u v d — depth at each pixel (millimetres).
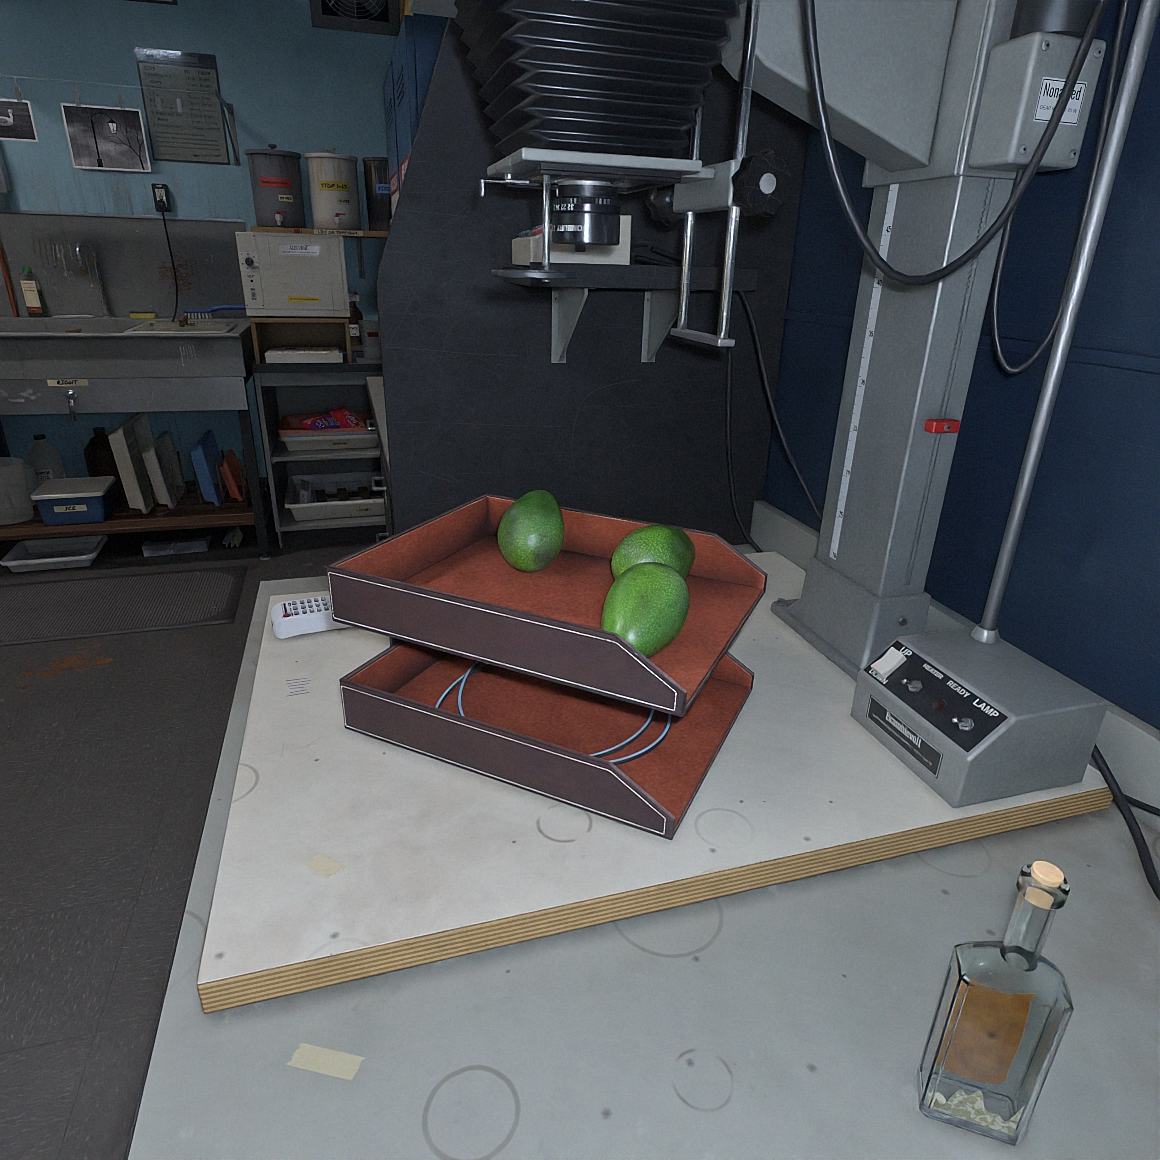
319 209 3218
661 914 569
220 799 673
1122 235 669
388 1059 460
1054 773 658
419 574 764
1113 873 621
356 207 3273
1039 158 556
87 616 2663
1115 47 582
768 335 1188
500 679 799
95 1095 1169
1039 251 749
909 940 553
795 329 1166
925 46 645
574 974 519
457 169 975
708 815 622
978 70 627
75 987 1337
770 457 1269
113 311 3306
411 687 779
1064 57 589
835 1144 423
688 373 1173
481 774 657
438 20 1847
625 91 556
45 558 3005
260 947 492
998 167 639
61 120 3022
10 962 1380
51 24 2906
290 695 769
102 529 2973
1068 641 757
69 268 3203
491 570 779
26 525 2990
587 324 1099
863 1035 484
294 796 629
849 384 839
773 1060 467
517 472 1153
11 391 2704
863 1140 425
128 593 2849
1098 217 596
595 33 524
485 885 546
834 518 887
